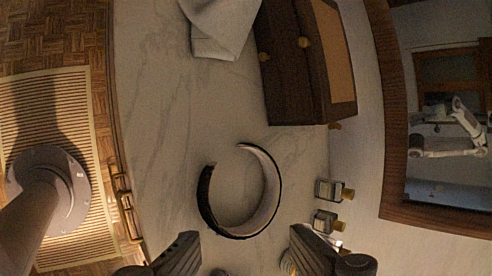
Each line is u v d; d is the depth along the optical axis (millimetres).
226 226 323
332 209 524
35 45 732
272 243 390
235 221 333
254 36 339
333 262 64
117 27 220
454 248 201
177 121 272
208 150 299
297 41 264
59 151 811
